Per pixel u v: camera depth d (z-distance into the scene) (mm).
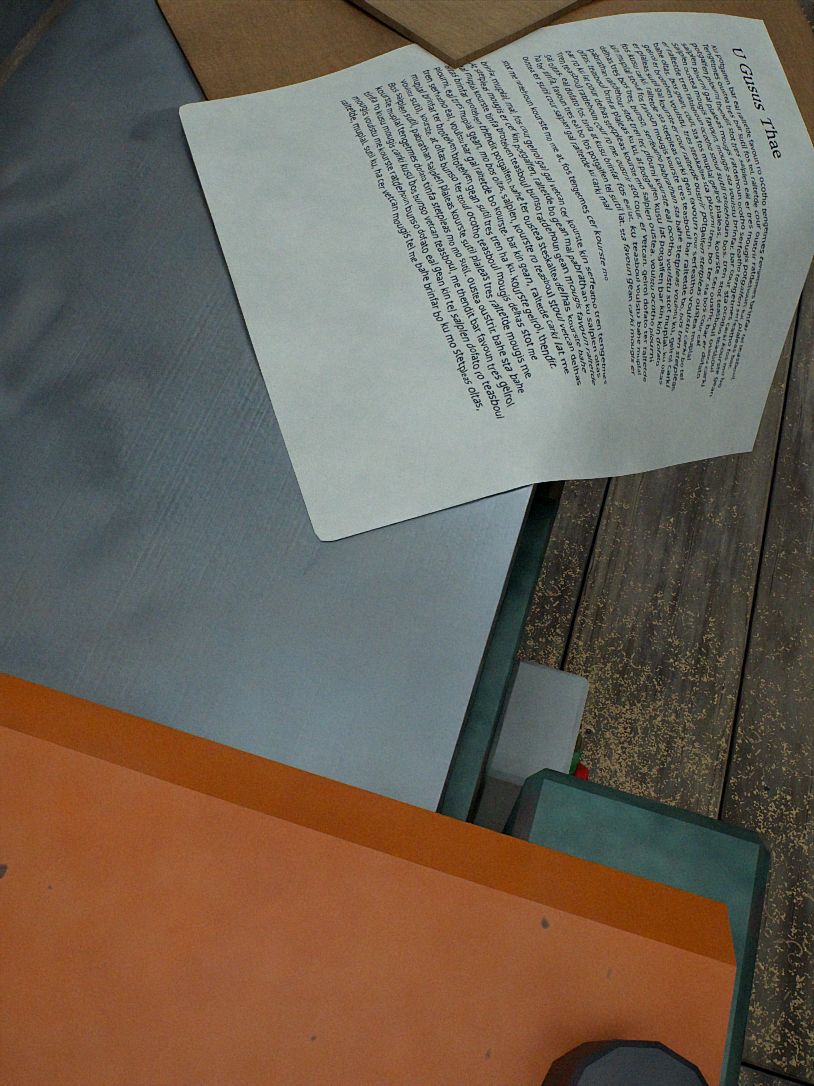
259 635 292
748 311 428
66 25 434
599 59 411
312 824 209
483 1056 187
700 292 402
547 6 423
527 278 351
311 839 207
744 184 411
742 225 410
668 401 403
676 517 1307
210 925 198
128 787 211
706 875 220
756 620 1235
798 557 1279
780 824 1111
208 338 347
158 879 202
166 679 285
